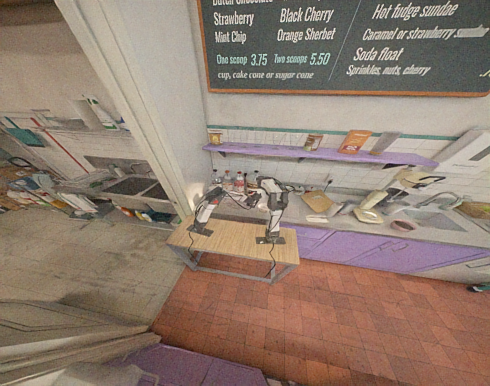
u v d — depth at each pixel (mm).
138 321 1209
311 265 1649
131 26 481
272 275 1425
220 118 1091
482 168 961
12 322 639
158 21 570
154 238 1921
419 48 665
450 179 1156
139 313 1253
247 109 1013
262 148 1061
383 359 1057
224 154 1279
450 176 1137
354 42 683
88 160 1663
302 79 816
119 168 1599
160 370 669
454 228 1117
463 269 1231
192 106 909
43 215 2246
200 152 1142
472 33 612
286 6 637
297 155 982
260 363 1029
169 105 719
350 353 1079
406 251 1160
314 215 1139
